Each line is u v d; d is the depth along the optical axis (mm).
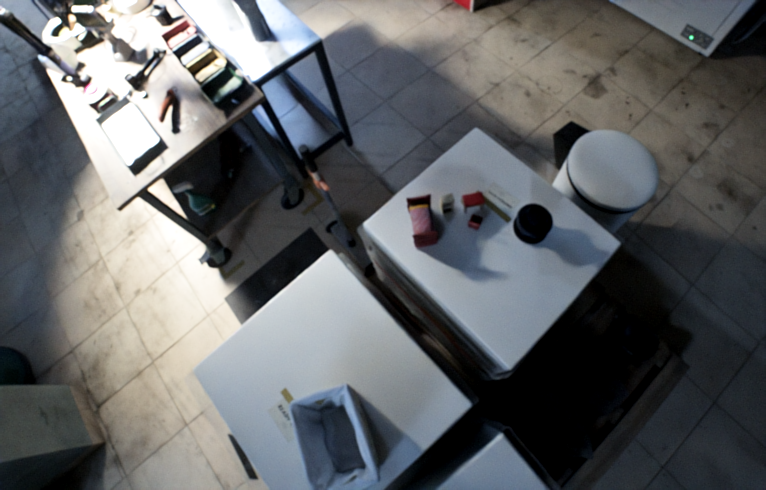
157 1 1782
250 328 1105
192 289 2088
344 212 2179
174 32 1641
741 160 2078
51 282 2191
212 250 1948
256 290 2044
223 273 2105
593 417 1556
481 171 1233
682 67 2378
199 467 1723
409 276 1177
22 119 2795
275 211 2224
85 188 2448
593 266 1082
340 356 1054
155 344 1981
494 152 1256
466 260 1126
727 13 2111
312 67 2644
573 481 1469
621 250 1947
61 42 1633
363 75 2566
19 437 1452
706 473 1523
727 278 1832
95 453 1783
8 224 2400
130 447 1782
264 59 1590
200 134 1395
